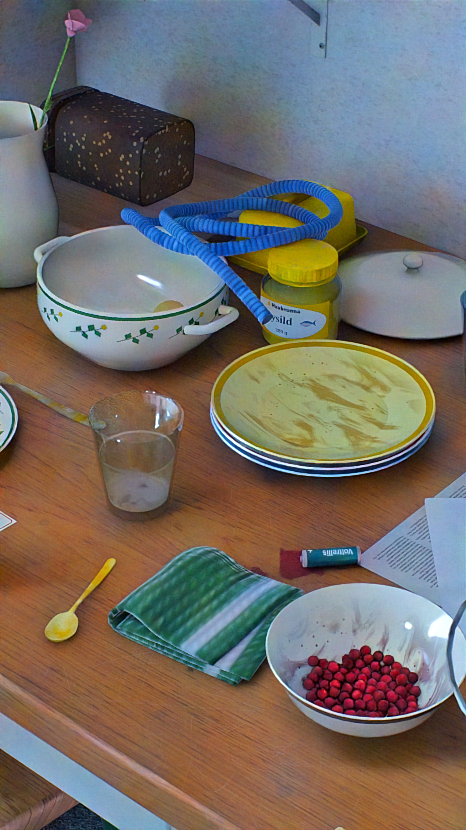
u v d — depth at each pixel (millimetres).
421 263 1755
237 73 2002
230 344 1702
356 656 1272
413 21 1802
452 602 1361
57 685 1277
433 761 1215
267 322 1616
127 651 1310
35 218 1751
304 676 1262
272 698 1268
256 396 1581
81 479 1502
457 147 1835
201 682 1281
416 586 1380
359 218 1972
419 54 1815
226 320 1598
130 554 1412
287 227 1693
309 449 1505
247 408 1560
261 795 1185
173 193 1942
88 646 1314
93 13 2119
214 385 1573
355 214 1974
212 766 1208
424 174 1881
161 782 1196
